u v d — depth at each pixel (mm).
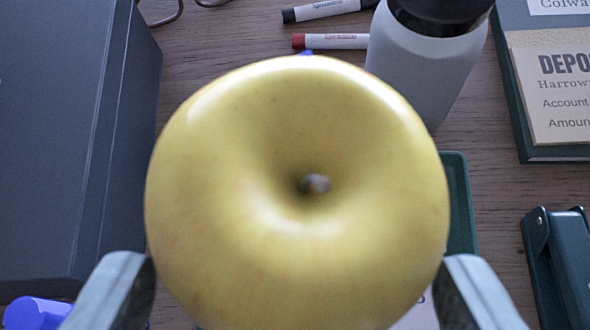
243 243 78
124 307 90
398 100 94
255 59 415
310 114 92
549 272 311
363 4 418
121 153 313
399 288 82
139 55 360
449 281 101
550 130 340
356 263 78
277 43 421
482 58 399
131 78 340
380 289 79
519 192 346
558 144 340
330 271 77
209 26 435
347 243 80
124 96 325
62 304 217
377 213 83
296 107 91
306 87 91
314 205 91
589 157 345
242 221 80
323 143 94
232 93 89
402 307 87
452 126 373
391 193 84
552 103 350
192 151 83
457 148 364
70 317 85
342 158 93
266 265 77
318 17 424
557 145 341
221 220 79
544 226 301
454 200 342
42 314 194
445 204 90
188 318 322
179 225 82
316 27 426
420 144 89
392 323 91
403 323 302
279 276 76
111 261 101
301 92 91
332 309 78
